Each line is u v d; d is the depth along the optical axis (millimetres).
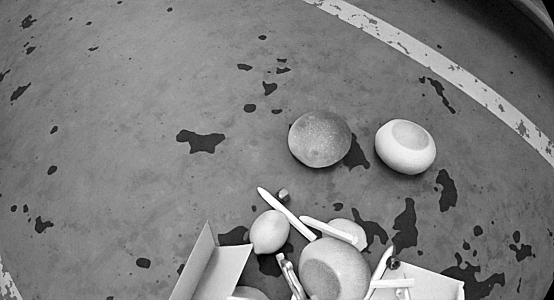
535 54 808
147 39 745
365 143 599
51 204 517
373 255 491
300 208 531
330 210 530
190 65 696
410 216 525
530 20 940
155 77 677
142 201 530
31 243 474
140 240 495
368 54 727
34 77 690
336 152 532
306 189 549
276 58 709
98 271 463
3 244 463
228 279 393
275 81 673
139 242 493
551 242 480
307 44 737
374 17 806
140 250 486
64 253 472
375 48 739
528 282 443
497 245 490
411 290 434
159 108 633
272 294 459
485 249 488
